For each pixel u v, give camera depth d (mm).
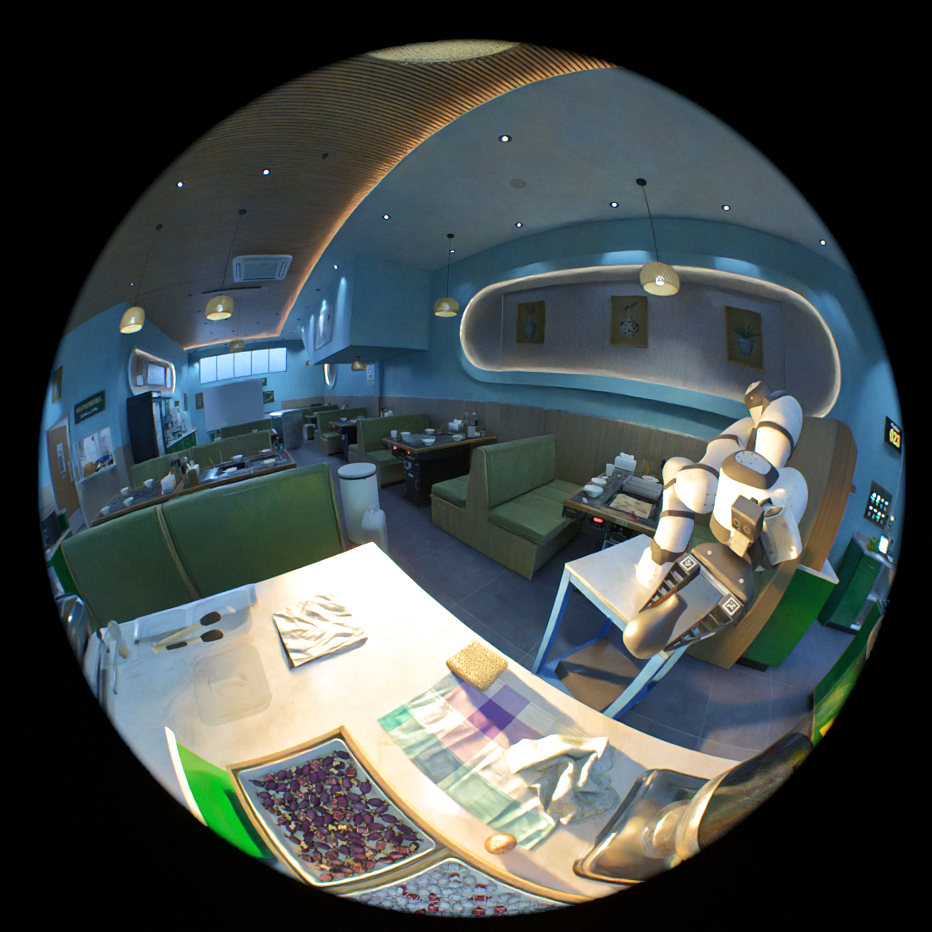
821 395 682
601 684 800
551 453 2761
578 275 2134
